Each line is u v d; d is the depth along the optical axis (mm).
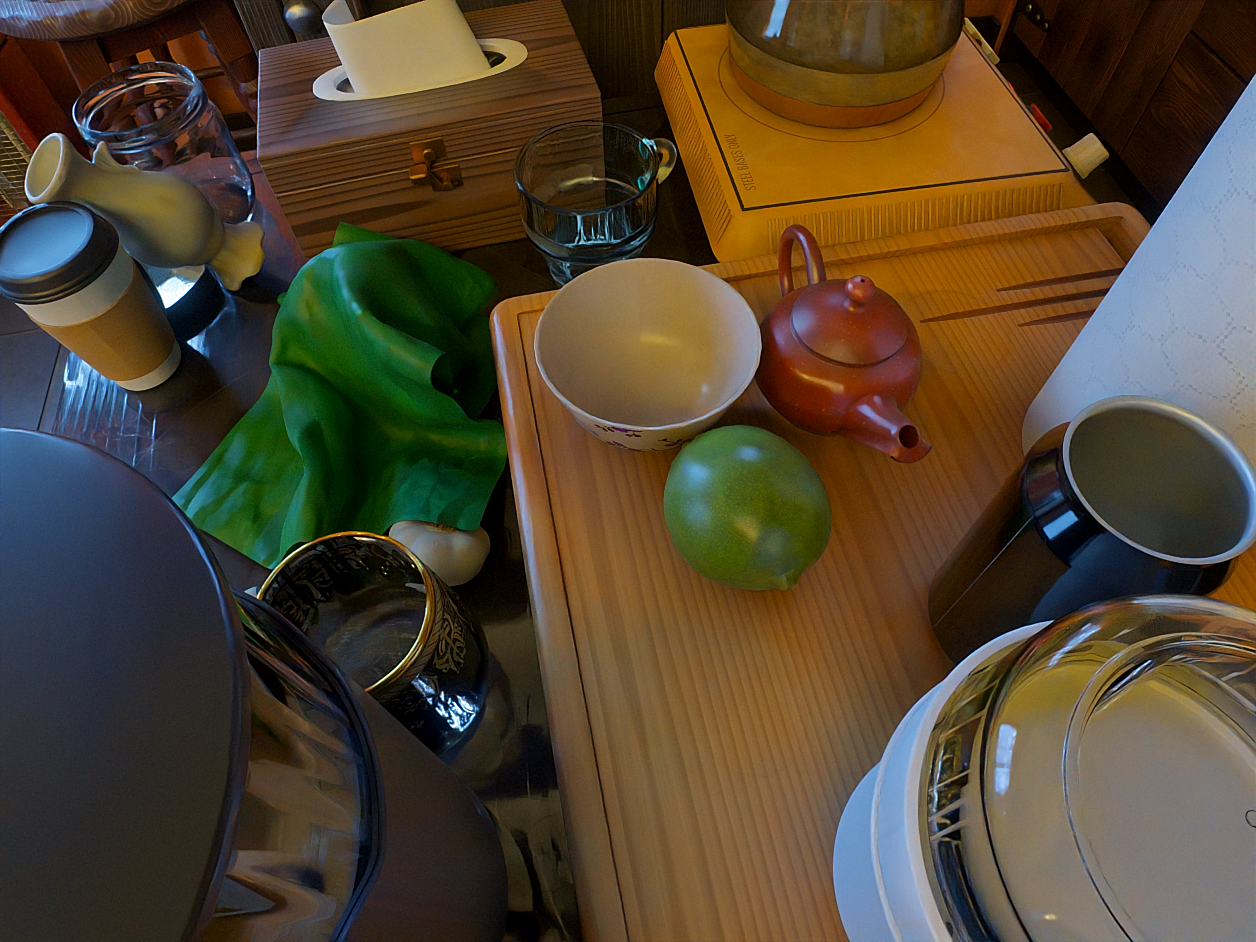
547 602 325
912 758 174
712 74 536
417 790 159
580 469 361
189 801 79
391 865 132
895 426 310
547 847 337
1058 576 228
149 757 81
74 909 74
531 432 371
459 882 180
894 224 471
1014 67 1902
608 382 377
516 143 476
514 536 417
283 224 555
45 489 99
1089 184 1663
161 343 460
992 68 534
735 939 261
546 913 323
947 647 301
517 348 399
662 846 277
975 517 345
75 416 469
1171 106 1421
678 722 300
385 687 273
